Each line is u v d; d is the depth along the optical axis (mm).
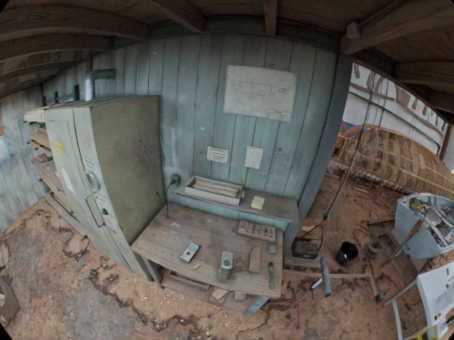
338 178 4112
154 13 623
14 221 997
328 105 818
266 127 975
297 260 1771
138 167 999
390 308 884
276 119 934
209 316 1178
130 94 1084
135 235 1048
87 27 398
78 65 1055
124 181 882
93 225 1058
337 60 677
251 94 905
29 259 787
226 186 1136
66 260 1169
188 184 1058
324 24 556
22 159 1272
